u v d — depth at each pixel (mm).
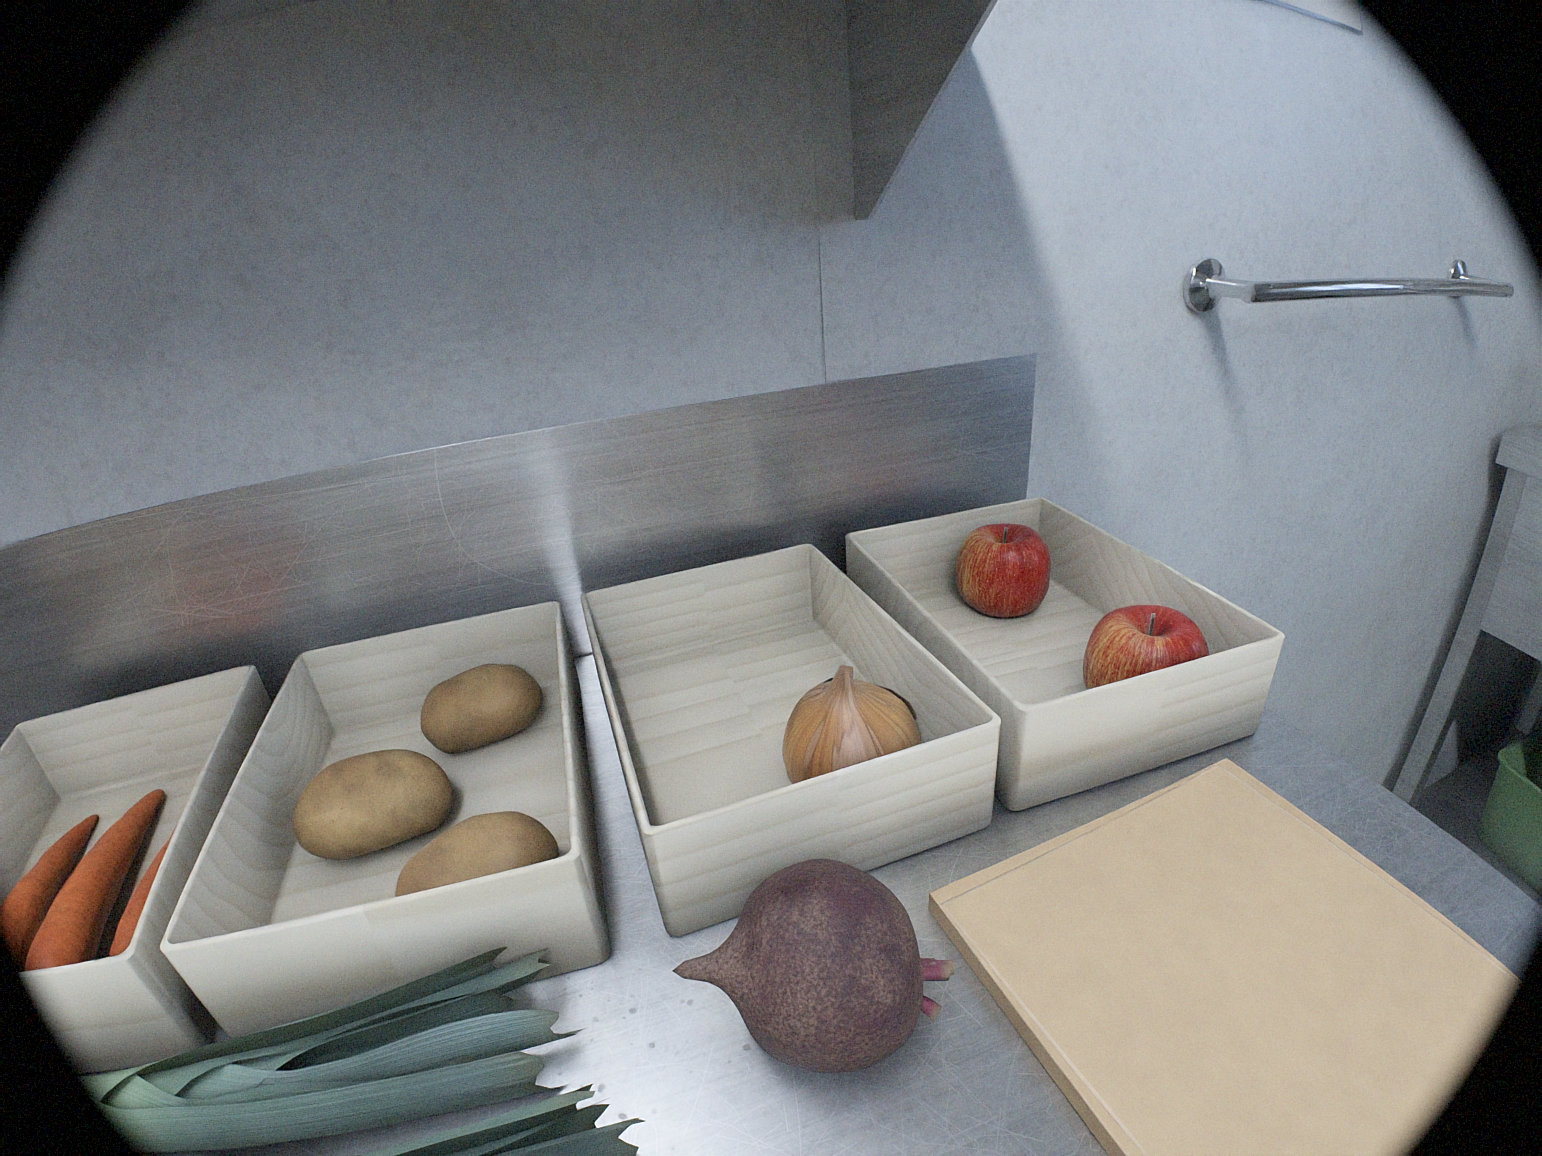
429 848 336
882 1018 242
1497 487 943
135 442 412
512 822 344
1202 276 601
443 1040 264
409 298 435
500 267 445
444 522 496
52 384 379
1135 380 639
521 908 298
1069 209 549
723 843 320
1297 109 573
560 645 450
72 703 456
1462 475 892
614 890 366
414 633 485
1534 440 818
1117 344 617
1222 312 639
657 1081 277
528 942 308
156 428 413
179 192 366
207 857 307
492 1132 238
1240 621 422
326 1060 271
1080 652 512
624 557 550
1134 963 290
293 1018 290
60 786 438
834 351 538
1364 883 307
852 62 448
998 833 379
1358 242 659
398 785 380
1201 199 582
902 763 338
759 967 253
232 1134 233
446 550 505
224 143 364
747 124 454
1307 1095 229
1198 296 610
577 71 410
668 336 496
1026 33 480
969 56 476
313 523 467
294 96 367
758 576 553
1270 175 593
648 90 427
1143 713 383
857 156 474
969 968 311
